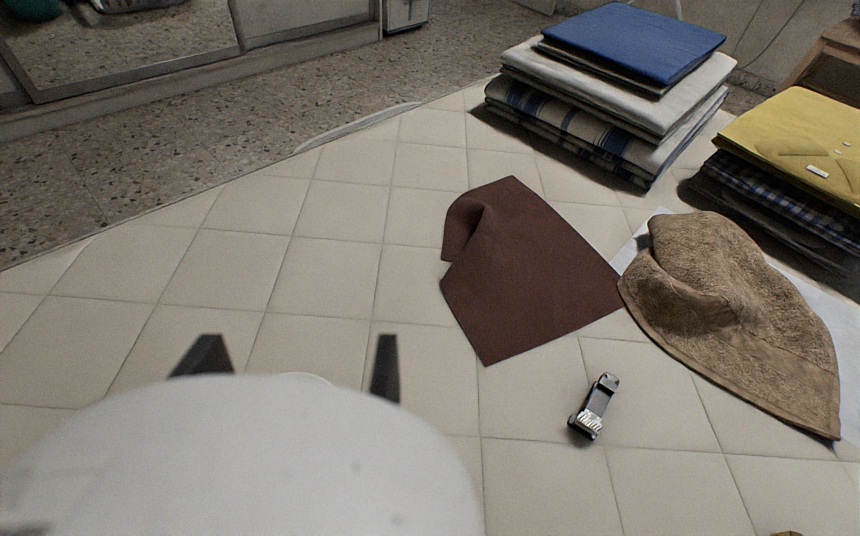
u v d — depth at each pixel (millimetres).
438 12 2682
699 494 360
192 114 1687
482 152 675
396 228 544
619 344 454
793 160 549
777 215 583
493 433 380
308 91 1885
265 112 1741
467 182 620
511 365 427
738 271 488
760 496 363
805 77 1936
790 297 470
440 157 656
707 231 503
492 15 2727
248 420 51
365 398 61
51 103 1494
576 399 408
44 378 379
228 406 53
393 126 704
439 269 504
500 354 432
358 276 486
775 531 346
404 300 469
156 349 406
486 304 472
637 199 627
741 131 589
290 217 541
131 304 437
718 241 491
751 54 2217
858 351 474
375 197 581
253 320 436
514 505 343
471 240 502
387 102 1878
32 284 443
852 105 2029
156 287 453
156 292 449
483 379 414
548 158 679
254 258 491
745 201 601
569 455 373
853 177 519
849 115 636
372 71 2065
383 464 51
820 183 517
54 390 373
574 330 459
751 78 2256
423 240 534
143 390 58
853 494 371
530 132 728
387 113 1335
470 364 424
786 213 561
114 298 440
